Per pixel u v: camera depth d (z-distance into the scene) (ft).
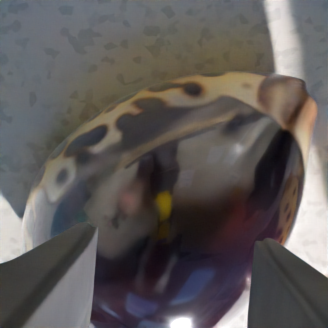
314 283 0.317
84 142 0.581
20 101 0.630
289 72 0.643
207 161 0.544
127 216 0.533
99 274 0.536
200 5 0.620
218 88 0.583
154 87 0.601
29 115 0.635
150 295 0.532
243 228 0.544
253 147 0.559
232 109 0.569
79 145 0.583
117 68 0.629
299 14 0.629
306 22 0.632
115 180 0.544
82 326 0.363
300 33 0.634
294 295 0.303
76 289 0.335
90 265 0.376
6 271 0.294
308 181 0.675
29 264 0.307
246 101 0.576
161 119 0.564
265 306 0.351
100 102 0.637
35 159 0.646
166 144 0.549
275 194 0.562
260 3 0.624
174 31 0.624
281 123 0.578
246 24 0.628
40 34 0.616
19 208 0.658
